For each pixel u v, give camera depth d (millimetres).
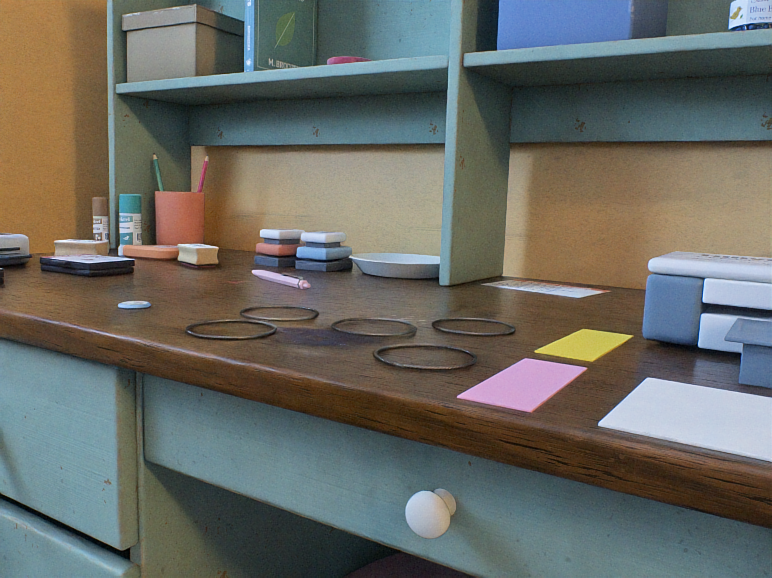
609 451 316
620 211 906
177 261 1005
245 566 669
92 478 554
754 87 777
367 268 902
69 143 1371
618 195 906
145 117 1181
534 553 373
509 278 935
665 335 514
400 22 1010
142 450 548
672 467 302
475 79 831
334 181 1147
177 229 1150
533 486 370
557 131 902
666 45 678
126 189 1163
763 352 412
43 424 585
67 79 1353
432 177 1049
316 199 1171
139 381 540
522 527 375
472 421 352
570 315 651
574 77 838
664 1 783
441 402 364
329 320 584
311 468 452
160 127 1210
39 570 611
